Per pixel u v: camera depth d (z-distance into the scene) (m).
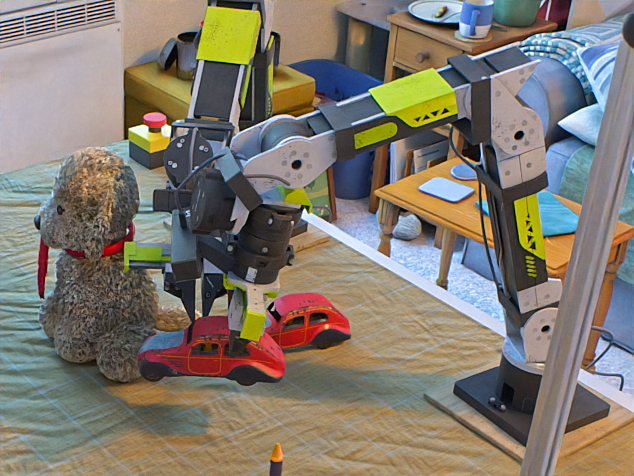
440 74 1.321
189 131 1.500
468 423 1.552
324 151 1.297
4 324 1.737
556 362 0.958
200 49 1.594
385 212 2.828
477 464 1.495
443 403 1.583
